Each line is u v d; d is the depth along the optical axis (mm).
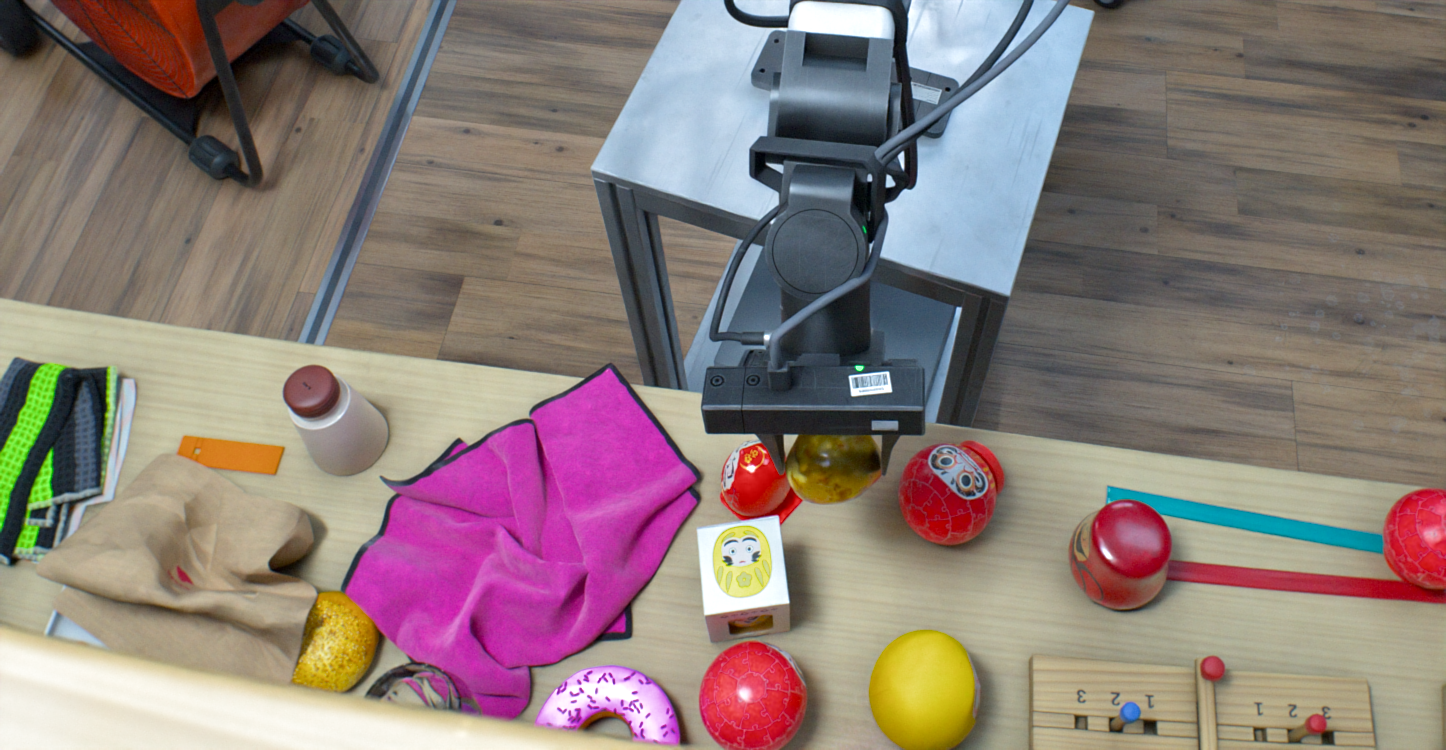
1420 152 2180
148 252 2015
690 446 1046
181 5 1718
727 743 873
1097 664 940
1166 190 2125
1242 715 922
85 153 2114
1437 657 966
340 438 982
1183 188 2128
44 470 993
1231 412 1910
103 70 2146
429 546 993
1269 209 2110
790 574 991
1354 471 1863
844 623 972
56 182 2082
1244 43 2304
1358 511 1030
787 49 768
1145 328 1983
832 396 701
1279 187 2134
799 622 972
